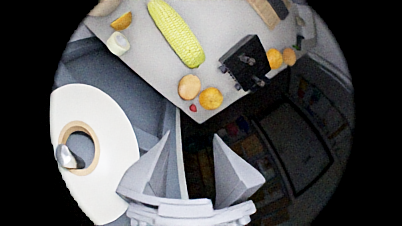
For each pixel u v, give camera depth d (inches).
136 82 10.24
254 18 4.68
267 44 6.84
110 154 2.39
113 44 2.95
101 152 2.02
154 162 2.20
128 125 3.95
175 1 3.13
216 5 3.88
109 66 6.24
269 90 59.51
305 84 33.16
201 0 3.41
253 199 31.79
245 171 2.29
